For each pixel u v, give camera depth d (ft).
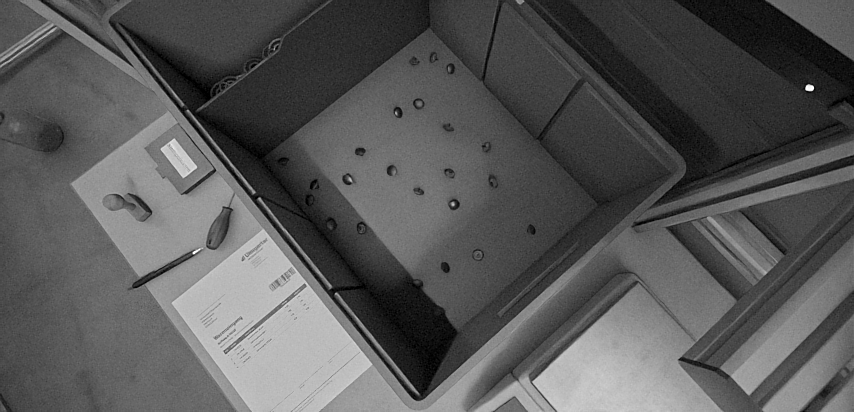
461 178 2.304
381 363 1.432
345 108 2.380
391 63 2.425
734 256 1.757
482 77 2.368
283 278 2.264
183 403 4.888
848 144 1.052
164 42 1.929
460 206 2.278
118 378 4.942
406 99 2.386
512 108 2.302
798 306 0.671
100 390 4.920
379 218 2.270
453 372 1.428
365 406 2.150
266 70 1.784
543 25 1.645
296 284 2.258
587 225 2.015
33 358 4.989
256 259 2.283
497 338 1.443
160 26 1.853
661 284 2.242
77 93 5.565
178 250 2.296
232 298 2.248
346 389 2.165
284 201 1.976
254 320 2.227
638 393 1.887
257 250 2.291
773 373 0.690
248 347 2.204
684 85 1.579
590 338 1.930
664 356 1.913
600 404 1.881
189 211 2.332
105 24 1.661
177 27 1.914
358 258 2.234
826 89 0.703
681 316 2.213
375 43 2.198
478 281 2.208
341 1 1.766
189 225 2.319
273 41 2.321
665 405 1.878
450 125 2.357
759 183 1.368
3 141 5.459
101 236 5.233
